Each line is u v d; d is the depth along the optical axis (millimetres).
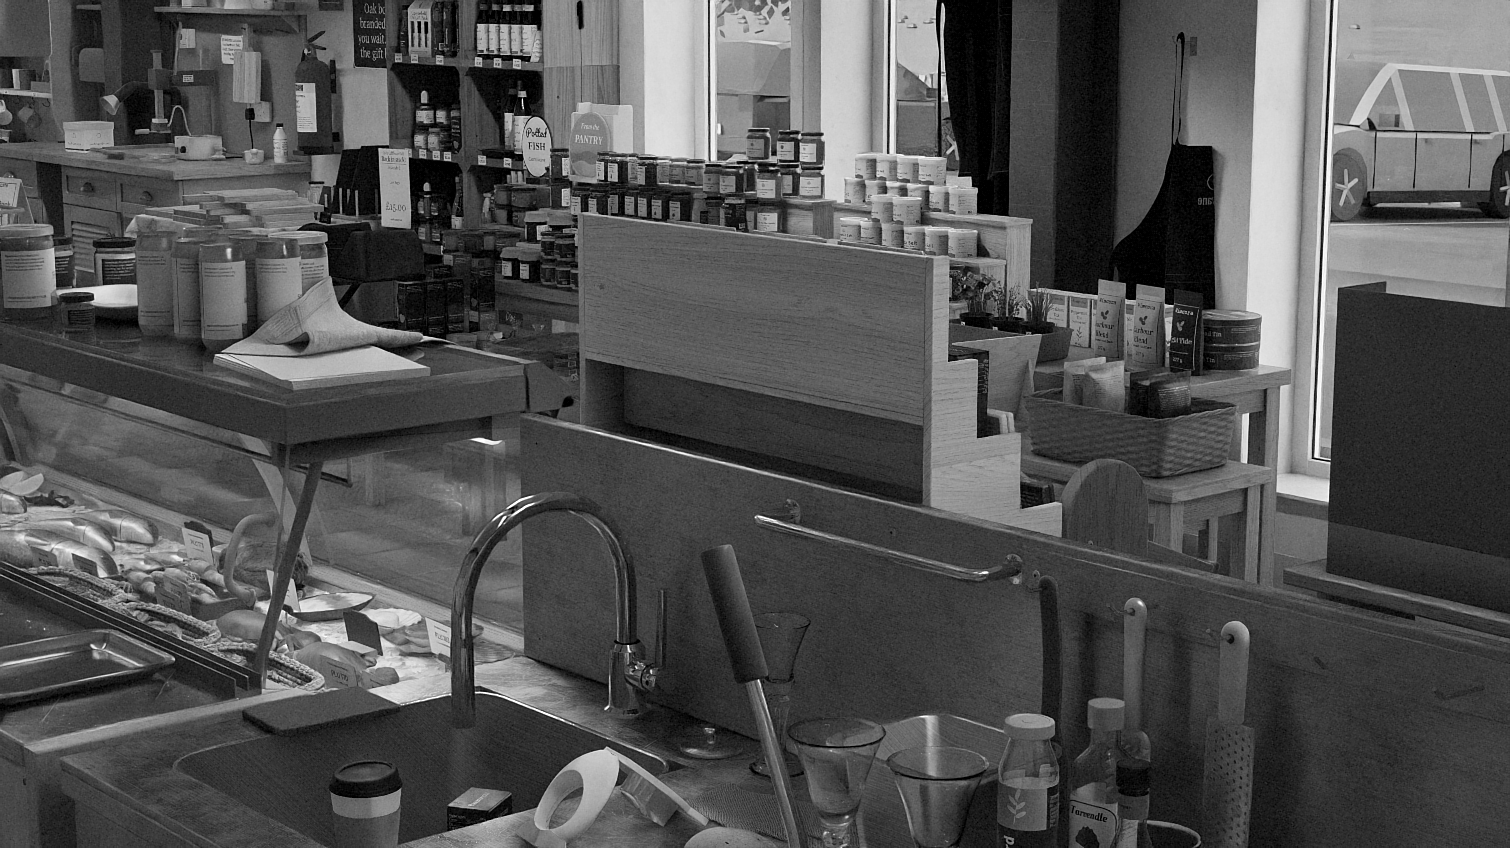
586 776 2326
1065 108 6935
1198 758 2180
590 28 8584
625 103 8740
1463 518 2420
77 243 10884
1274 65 6652
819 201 7191
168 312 3244
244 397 2875
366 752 2766
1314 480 6837
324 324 3251
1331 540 2546
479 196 8976
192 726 2751
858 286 2538
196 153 10533
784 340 2638
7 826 2742
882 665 2487
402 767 2799
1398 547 2483
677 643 2746
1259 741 2125
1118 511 2942
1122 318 6214
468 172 8930
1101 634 2252
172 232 3267
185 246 3144
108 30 11120
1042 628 2265
